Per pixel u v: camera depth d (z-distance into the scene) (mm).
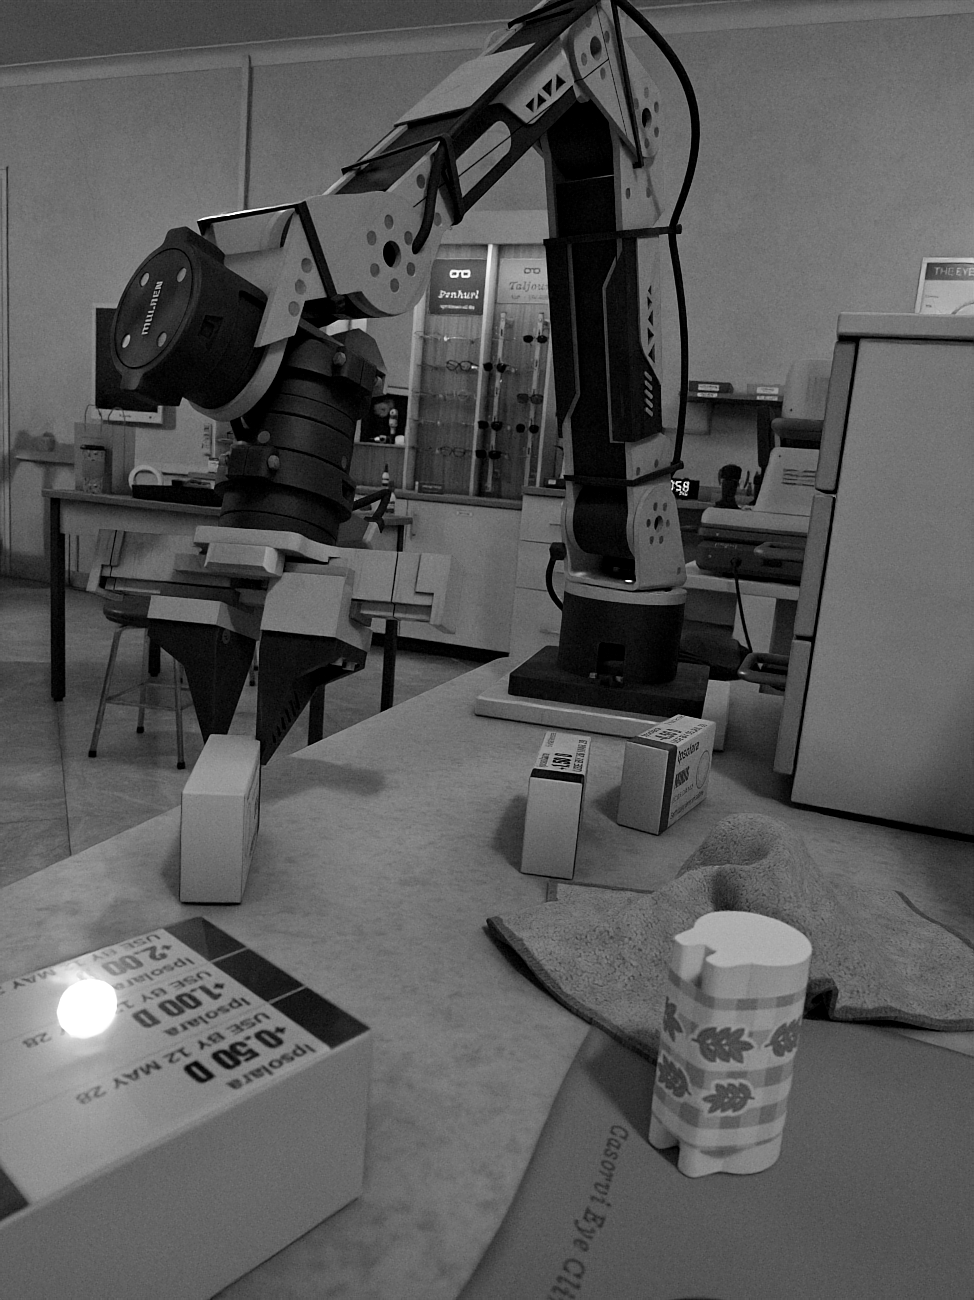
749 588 1883
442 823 473
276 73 4958
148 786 2595
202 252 389
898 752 513
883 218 4067
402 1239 216
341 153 4896
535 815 415
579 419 669
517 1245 216
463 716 680
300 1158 209
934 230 4006
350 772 538
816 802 532
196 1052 205
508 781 545
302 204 398
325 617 414
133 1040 207
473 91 497
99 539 464
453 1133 253
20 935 334
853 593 509
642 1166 245
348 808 482
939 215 3991
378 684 4007
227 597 440
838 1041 309
